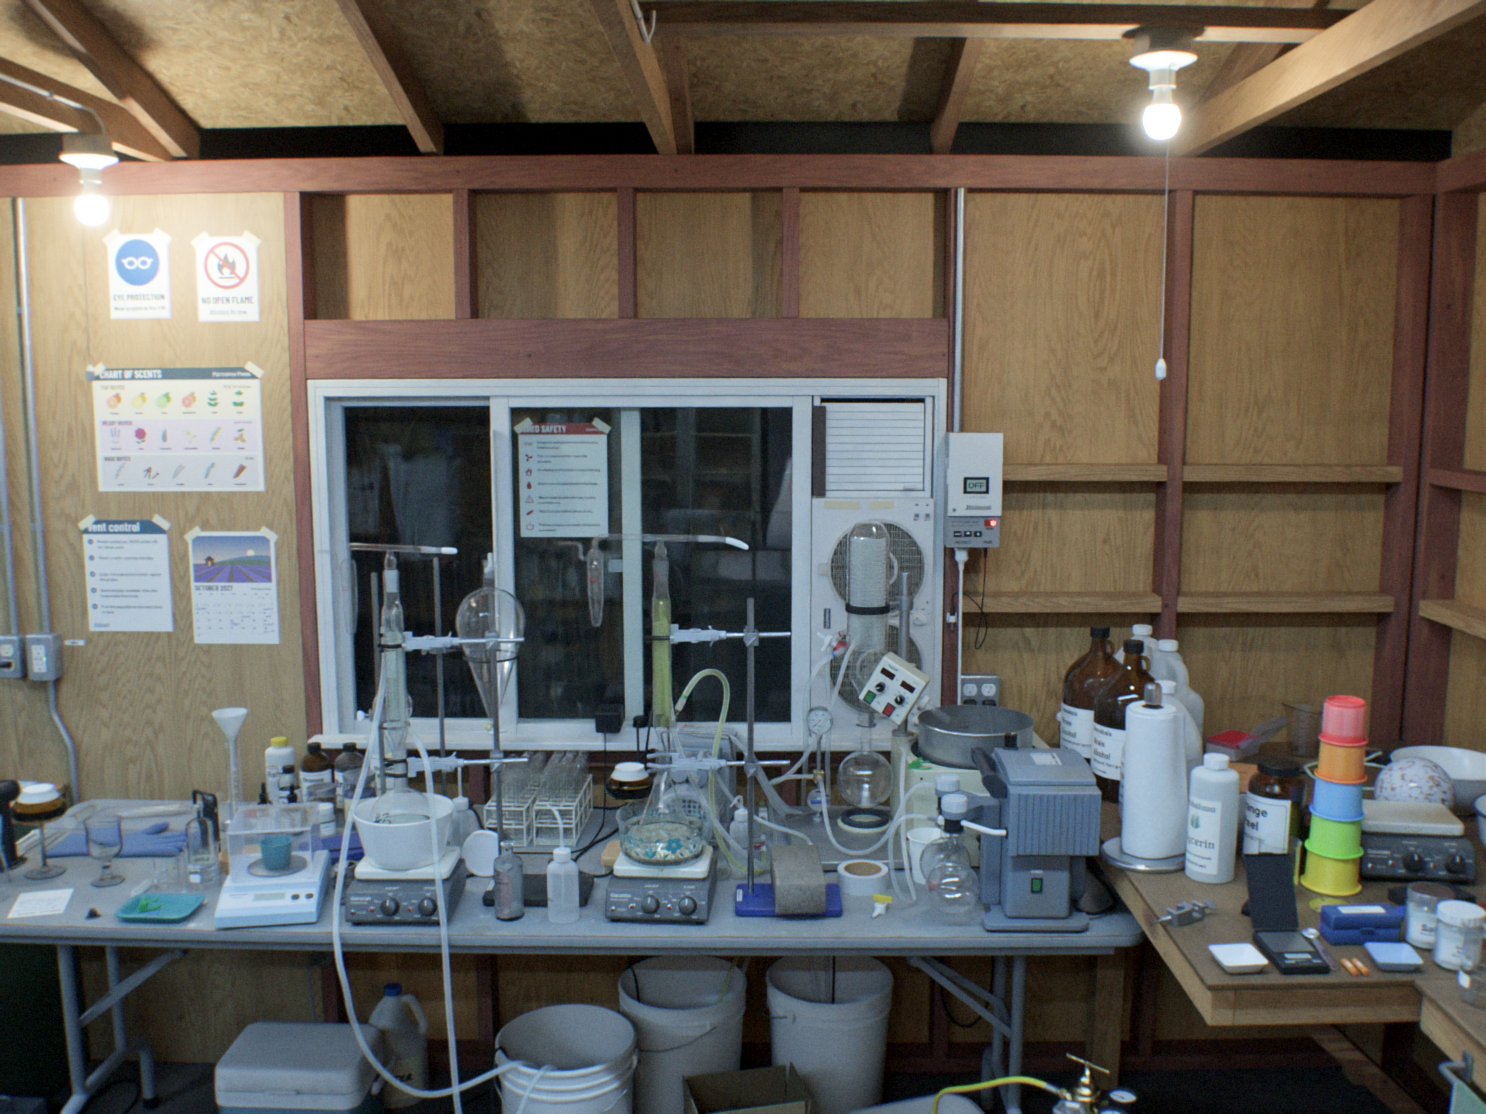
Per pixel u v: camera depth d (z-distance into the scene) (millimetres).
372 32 2532
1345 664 3259
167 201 3039
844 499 3100
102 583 3163
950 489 3038
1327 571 3228
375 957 3383
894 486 3139
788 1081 2894
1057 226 3120
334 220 3130
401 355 3084
